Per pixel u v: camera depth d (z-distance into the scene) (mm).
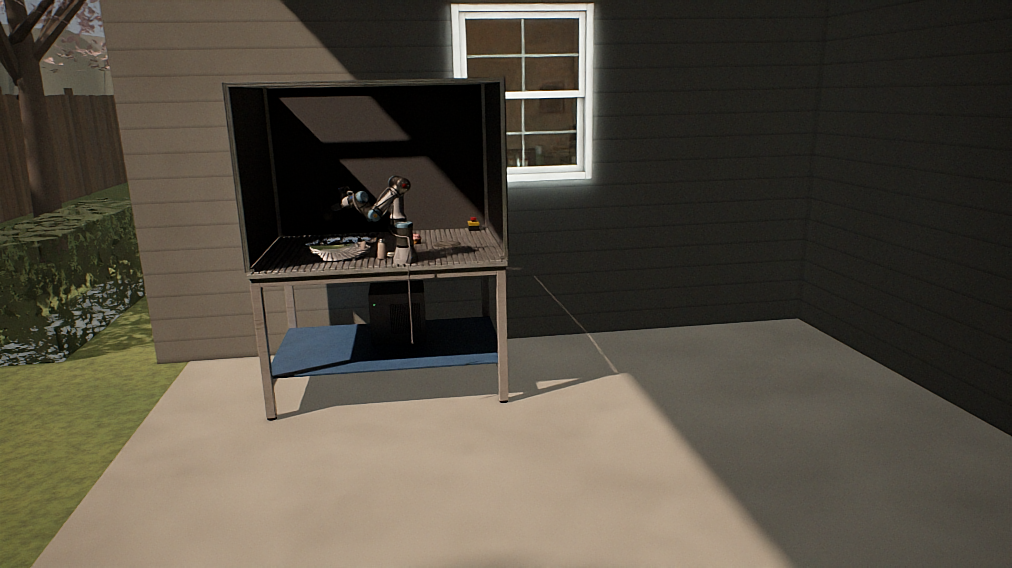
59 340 4644
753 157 4854
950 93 3669
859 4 4337
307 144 4309
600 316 4991
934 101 3781
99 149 13770
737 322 5165
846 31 4476
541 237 4776
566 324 4968
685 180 4824
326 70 4301
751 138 4817
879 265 4297
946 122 3707
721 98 4713
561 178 4682
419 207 4499
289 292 4472
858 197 4456
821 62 4752
